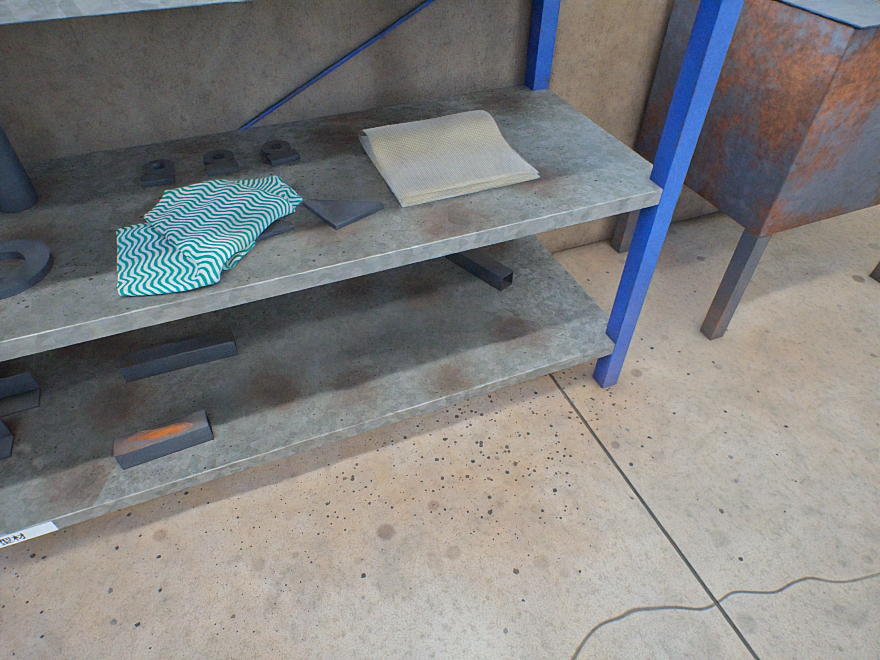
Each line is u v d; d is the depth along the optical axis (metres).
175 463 0.986
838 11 0.969
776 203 1.144
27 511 0.920
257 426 1.043
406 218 0.883
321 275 0.801
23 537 0.910
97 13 0.520
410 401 1.086
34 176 0.968
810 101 1.021
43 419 1.051
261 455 1.001
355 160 1.014
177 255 0.793
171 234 0.804
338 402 1.083
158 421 1.049
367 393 1.099
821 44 0.978
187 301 0.747
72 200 0.915
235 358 1.163
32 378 1.079
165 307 0.741
